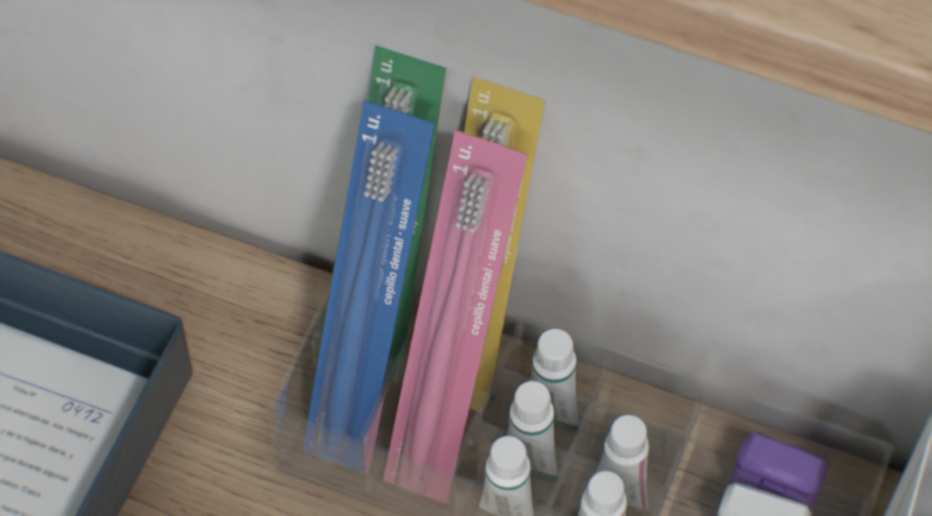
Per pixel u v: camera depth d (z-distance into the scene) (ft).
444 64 3.133
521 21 2.971
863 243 3.097
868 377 3.404
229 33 3.288
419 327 3.329
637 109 3.039
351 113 3.346
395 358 3.569
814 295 3.265
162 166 3.734
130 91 3.557
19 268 3.555
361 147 3.199
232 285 3.727
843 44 1.632
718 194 3.139
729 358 3.526
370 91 3.218
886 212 3.010
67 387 3.581
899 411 3.455
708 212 3.189
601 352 3.679
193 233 3.785
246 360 3.645
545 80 3.068
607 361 3.698
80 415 3.552
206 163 3.663
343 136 3.414
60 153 3.844
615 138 3.122
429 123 3.137
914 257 3.075
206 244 3.773
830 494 3.524
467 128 3.195
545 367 3.331
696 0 1.654
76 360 3.610
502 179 3.143
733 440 3.577
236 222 3.801
